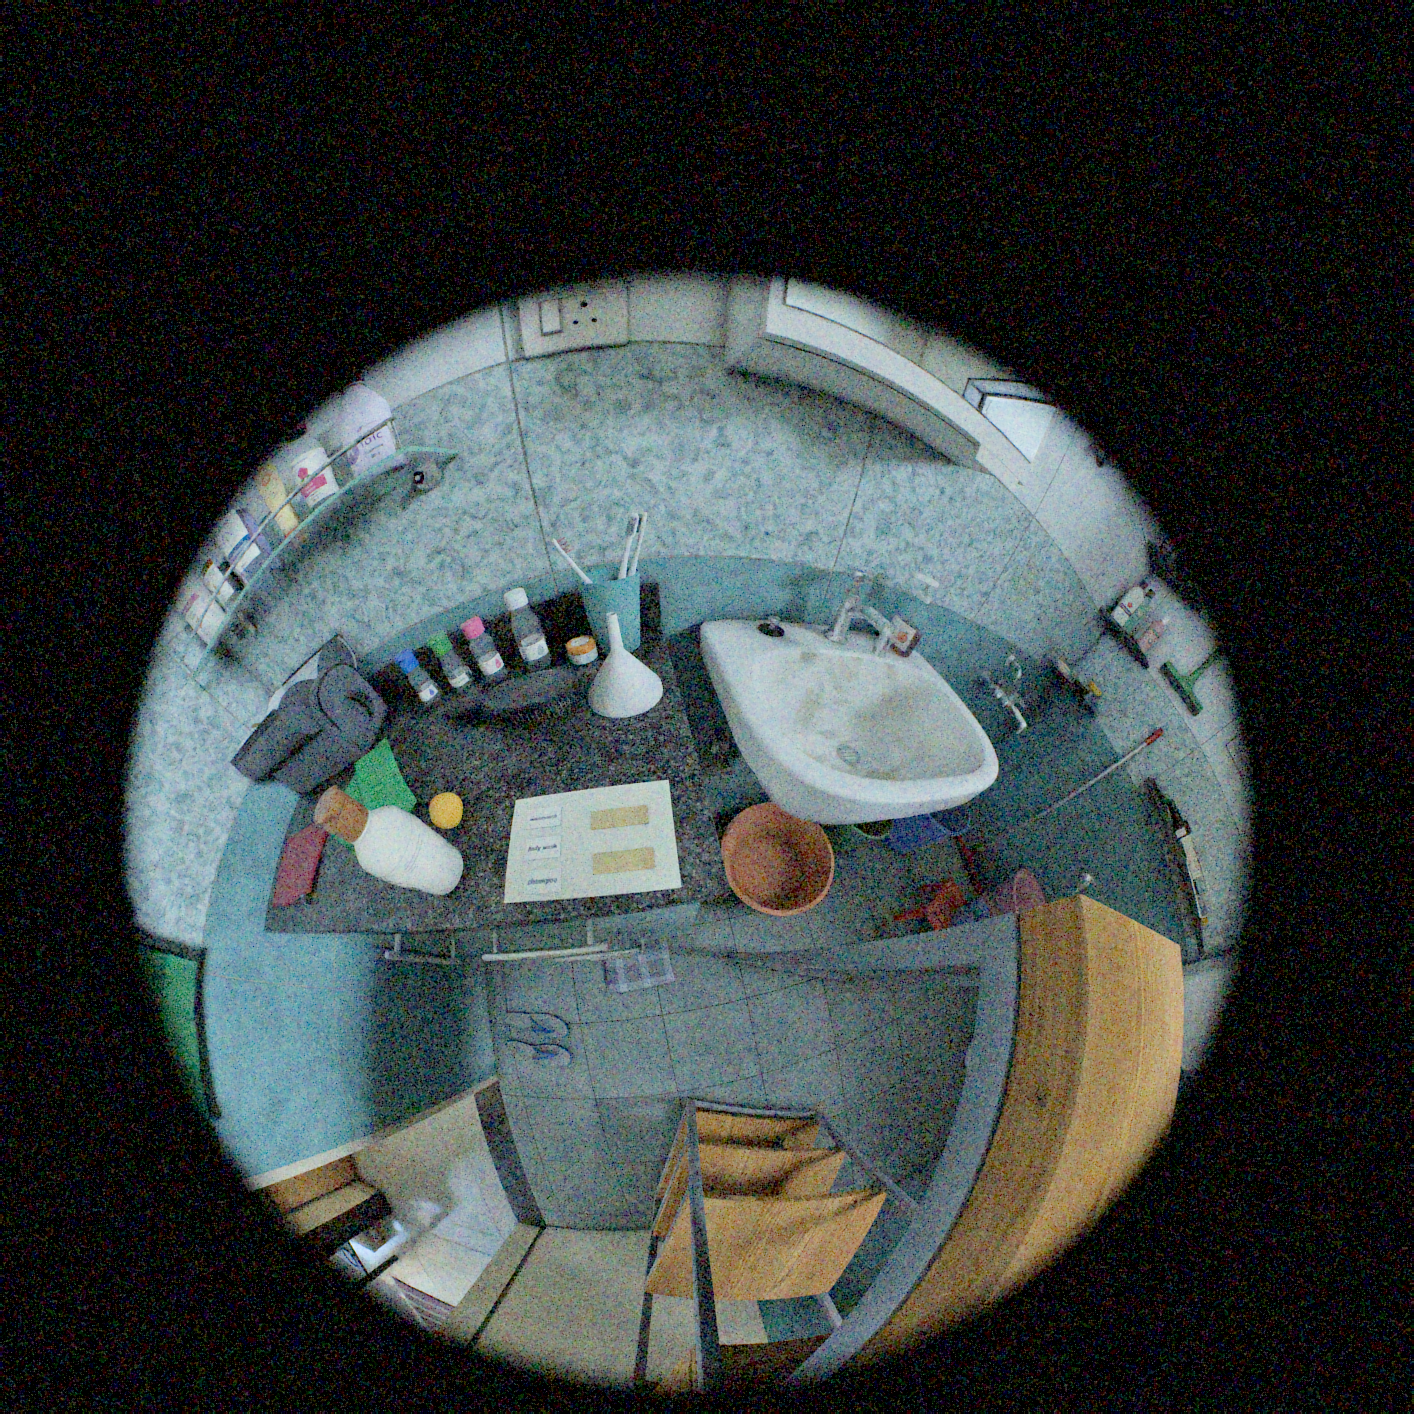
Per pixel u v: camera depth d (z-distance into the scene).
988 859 1.022
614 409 0.089
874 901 1.026
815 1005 0.866
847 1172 0.541
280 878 0.177
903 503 0.180
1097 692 0.294
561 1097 0.700
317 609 0.125
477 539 0.189
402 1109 0.288
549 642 0.362
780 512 0.232
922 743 0.447
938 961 0.120
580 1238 0.360
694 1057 0.794
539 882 0.210
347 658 0.215
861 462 0.139
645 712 0.291
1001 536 0.156
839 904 1.022
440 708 0.309
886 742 0.475
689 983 0.903
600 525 0.229
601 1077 0.748
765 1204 0.271
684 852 0.226
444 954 0.685
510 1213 0.396
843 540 0.262
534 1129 0.625
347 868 0.203
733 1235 0.230
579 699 0.301
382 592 0.178
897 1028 0.804
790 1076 0.757
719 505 0.224
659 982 0.896
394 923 0.186
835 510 0.218
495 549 0.212
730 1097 0.729
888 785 0.262
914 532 0.220
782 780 0.280
